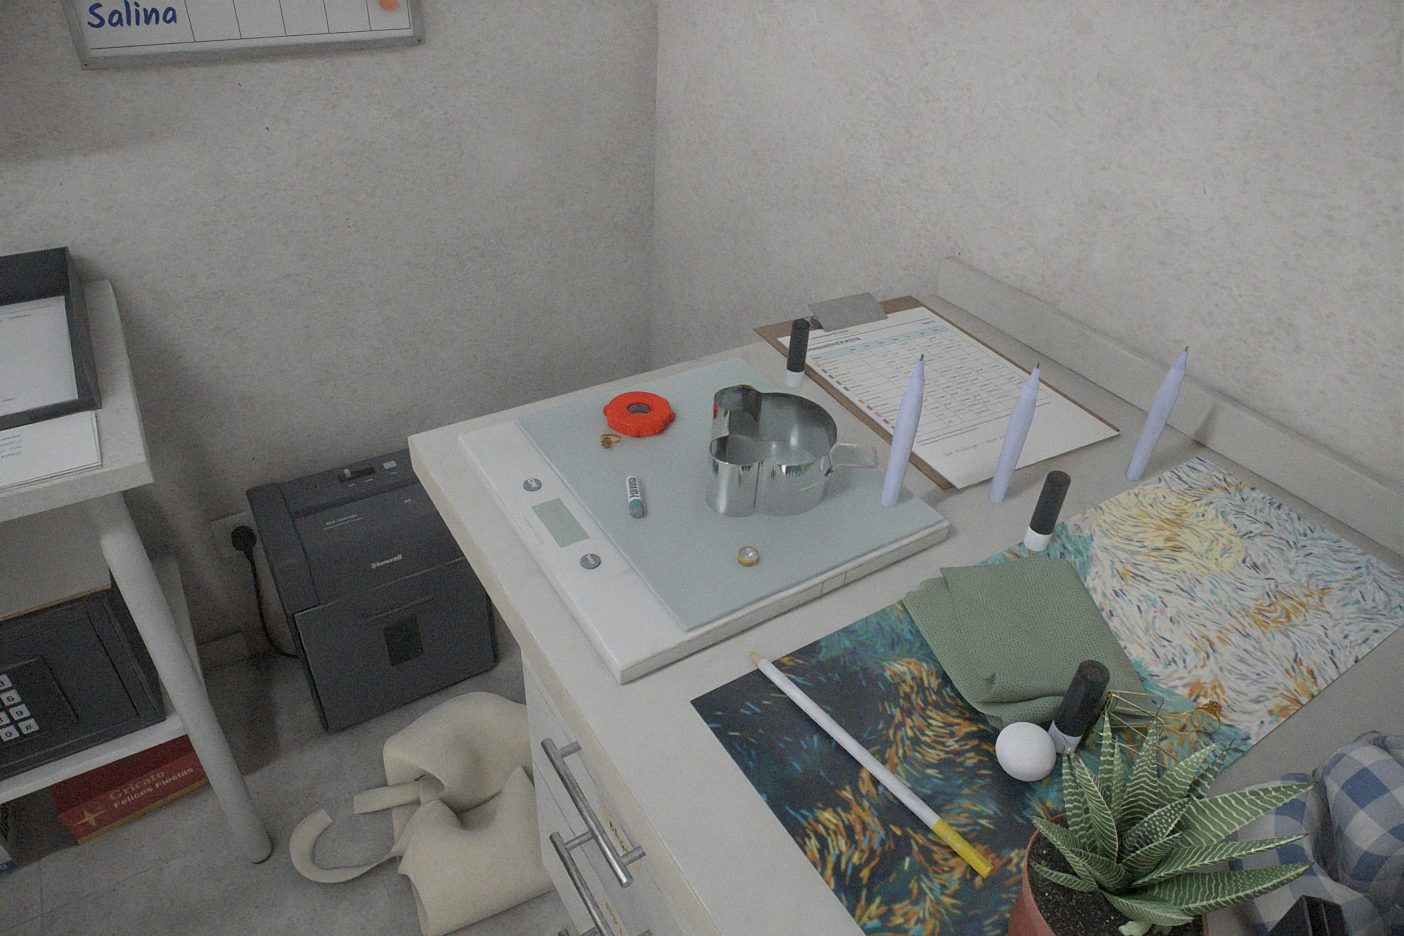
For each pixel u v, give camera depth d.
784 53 1.240
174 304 1.308
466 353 1.624
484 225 1.511
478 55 1.358
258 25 1.172
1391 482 0.734
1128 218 0.875
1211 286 0.824
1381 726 0.586
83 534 1.164
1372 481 0.736
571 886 1.154
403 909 1.335
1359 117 0.685
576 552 0.652
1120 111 0.850
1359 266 0.715
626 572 0.637
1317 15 0.689
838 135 1.194
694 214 1.562
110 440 0.932
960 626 0.631
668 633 0.592
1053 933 0.397
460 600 1.568
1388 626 0.661
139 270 1.258
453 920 1.285
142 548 1.013
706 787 0.523
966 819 0.513
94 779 1.381
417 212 1.436
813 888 0.476
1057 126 0.913
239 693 1.640
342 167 1.336
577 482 0.713
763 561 0.649
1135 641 0.635
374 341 1.513
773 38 1.250
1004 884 0.481
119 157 1.173
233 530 1.541
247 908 1.321
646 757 0.538
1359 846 0.451
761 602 0.620
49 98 1.099
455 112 1.384
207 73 1.178
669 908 0.804
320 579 1.384
